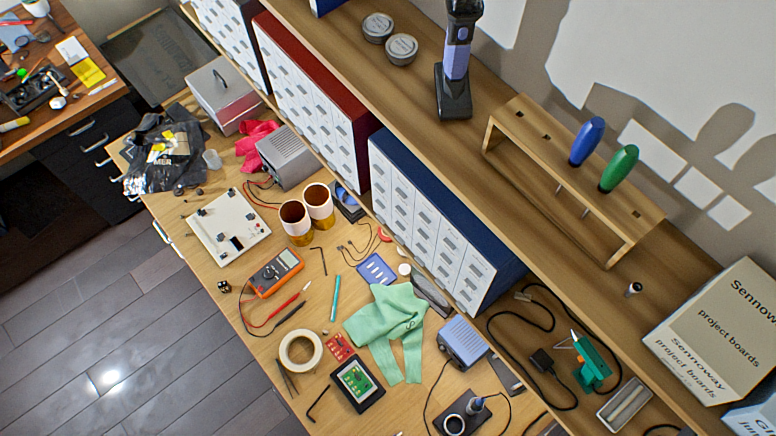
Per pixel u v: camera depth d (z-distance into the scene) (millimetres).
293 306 1485
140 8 2519
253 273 1497
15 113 1918
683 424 1021
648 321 680
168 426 2175
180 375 2259
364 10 914
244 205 1607
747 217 631
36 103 1918
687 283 700
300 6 920
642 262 713
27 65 2011
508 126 694
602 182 635
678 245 723
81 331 2347
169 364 2280
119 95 1978
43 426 2184
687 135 628
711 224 682
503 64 822
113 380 2256
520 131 691
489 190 763
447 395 1378
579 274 708
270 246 1562
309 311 1478
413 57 849
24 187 2658
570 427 1022
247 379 2248
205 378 2252
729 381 575
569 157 664
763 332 596
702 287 675
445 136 803
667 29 567
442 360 1415
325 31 895
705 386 609
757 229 630
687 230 722
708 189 652
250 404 2205
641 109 660
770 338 593
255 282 1480
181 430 2167
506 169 766
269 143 1541
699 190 664
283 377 1399
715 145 606
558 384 1056
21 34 2074
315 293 1499
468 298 1044
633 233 628
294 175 1588
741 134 572
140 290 2422
